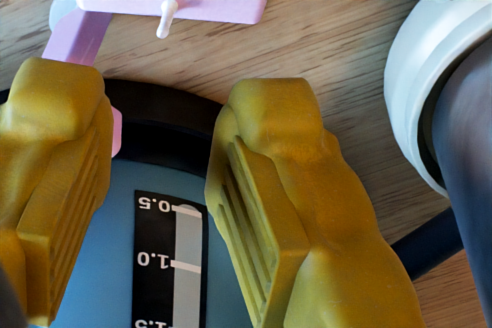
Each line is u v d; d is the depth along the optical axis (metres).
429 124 0.327
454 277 0.455
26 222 0.135
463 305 0.476
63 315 0.284
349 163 0.384
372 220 0.151
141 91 0.334
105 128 0.158
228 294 0.310
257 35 0.328
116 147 0.255
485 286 0.268
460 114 0.295
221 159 0.164
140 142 0.335
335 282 0.137
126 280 0.294
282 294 0.145
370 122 0.367
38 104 0.149
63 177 0.144
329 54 0.338
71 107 0.149
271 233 0.142
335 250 0.142
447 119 0.304
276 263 0.140
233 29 0.325
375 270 0.140
